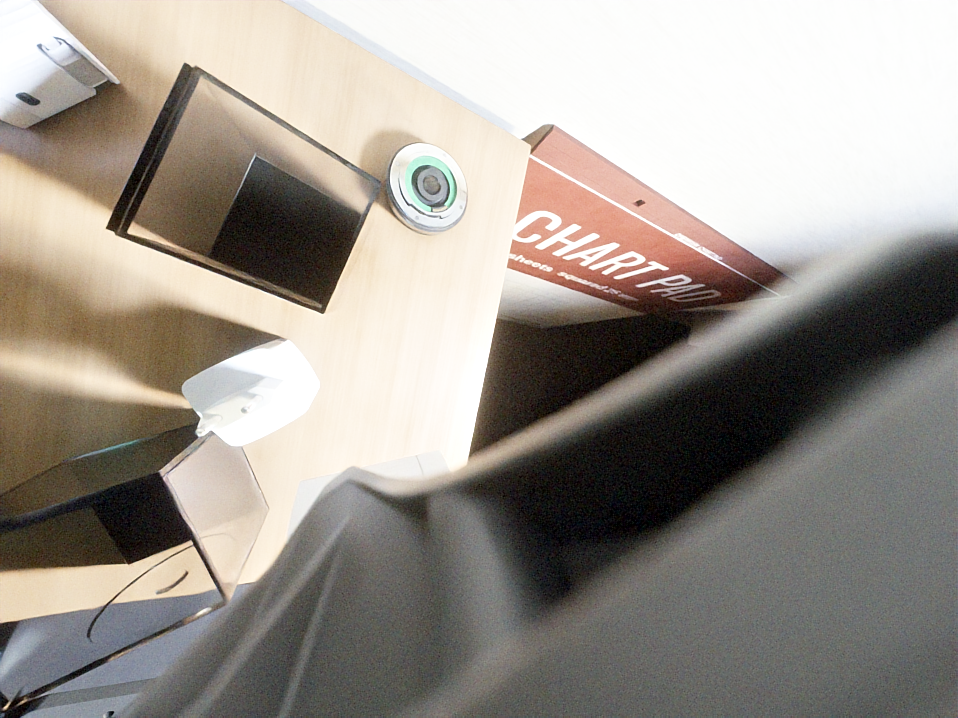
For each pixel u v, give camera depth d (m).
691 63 0.178
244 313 0.193
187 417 0.188
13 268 0.150
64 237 0.155
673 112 0.215
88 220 0.158
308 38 0.187
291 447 0.216
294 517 0.083
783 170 0.249
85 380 0.166
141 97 0.160
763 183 0.270
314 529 0.070
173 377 0.182
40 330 0.156
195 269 0.179
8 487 0.159
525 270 0.589
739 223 0.346
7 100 0.127
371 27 0.198
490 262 0.264
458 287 0.254
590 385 1.410
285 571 0.064
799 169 0.244
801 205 0.290
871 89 0.172
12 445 0.158
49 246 0.154
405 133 0.219
